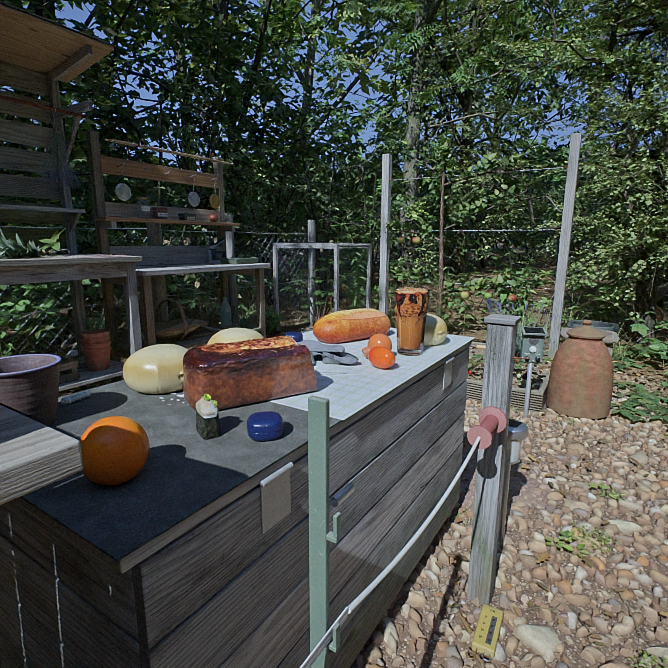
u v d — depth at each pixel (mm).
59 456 274
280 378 796
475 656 943
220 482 535
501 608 1087
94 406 777
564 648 1000
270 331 3496
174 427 691
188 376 744
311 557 425
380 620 1049
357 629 883
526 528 1402
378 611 966
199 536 494
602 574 1223
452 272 10951
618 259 3395
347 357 1072
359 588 870
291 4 7079
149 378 809
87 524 455
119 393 843
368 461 837
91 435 506
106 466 498
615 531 1401
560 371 2302
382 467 895
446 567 1246
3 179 2101
